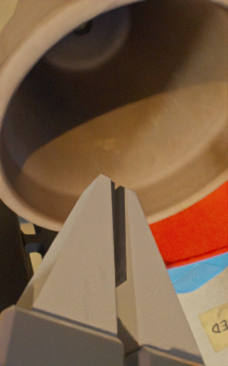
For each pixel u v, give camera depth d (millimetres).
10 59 102
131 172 191
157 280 95
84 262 84
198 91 179
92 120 203
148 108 200
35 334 64
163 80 195
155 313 87
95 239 91
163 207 182
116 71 214
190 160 186
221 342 425
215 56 161
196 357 86
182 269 377
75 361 65
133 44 207
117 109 207
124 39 209
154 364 75
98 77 216
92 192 103
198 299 461
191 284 410
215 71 166
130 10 198
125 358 79
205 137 181
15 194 139
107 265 88
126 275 93
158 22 186
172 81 191
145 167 191
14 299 173
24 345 61
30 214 149
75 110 203
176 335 87
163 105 195
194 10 145
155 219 181
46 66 204
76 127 197
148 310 86
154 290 92
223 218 327
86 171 185
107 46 211
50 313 70
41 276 81
